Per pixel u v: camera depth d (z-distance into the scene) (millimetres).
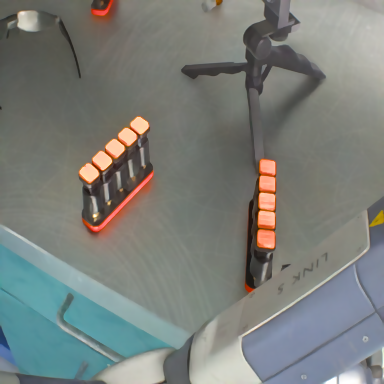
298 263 348
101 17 892
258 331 331
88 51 839
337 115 773
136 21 887
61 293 722
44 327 829
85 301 699
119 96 780
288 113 770
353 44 876
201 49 847
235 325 356
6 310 876
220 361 344
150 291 601
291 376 331
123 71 812
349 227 327
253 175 701
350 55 858
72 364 864
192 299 597
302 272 335
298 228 655
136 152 651
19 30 849
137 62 825
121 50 841
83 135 734
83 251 628
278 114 768
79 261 620
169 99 778
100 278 608
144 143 659
